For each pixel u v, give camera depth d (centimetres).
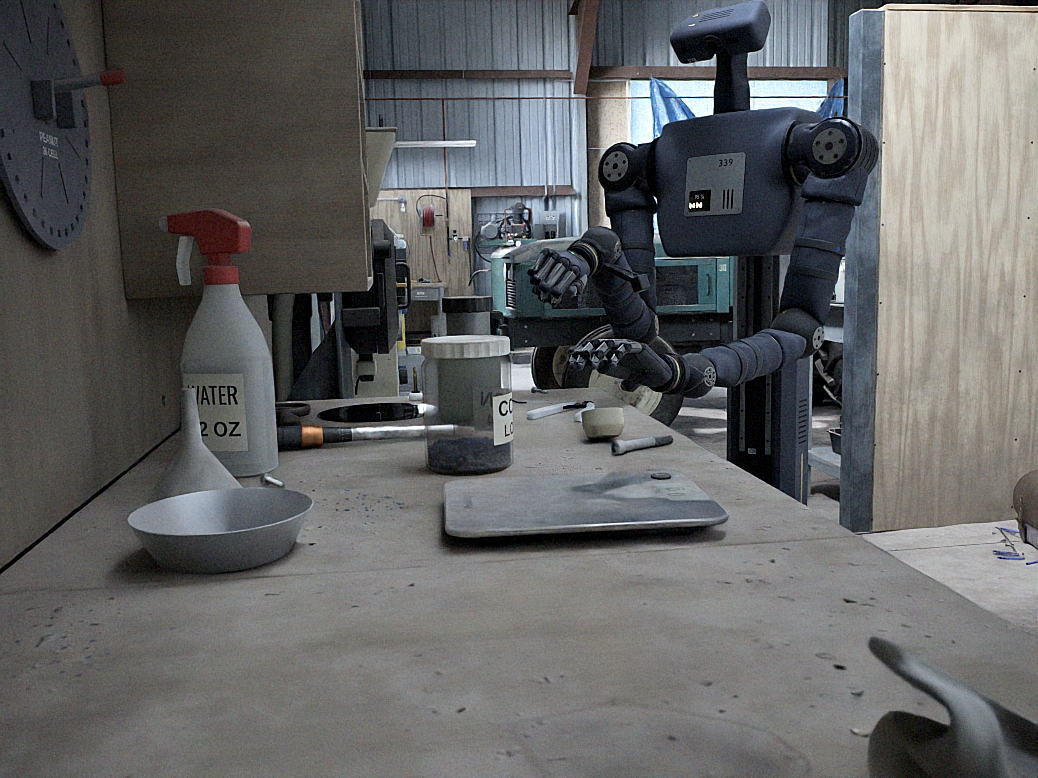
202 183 104.4
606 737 42.4
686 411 681.7
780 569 64.4
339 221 107.0
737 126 174.5
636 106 1131.3
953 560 338.1
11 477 71.7
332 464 102.7
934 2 1163.3
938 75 350.4
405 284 207.3
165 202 104.2
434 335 318.5
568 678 48.5
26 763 41.4
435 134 1105.8
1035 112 357.5
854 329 360.4
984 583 313.8
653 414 555.0
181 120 103.2
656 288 599.2
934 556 343.2
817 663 49.4
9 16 72.4
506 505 76.4
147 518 71.9
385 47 1085.1
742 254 175.0
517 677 48.8
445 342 93.6
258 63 103.5
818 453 422.2
